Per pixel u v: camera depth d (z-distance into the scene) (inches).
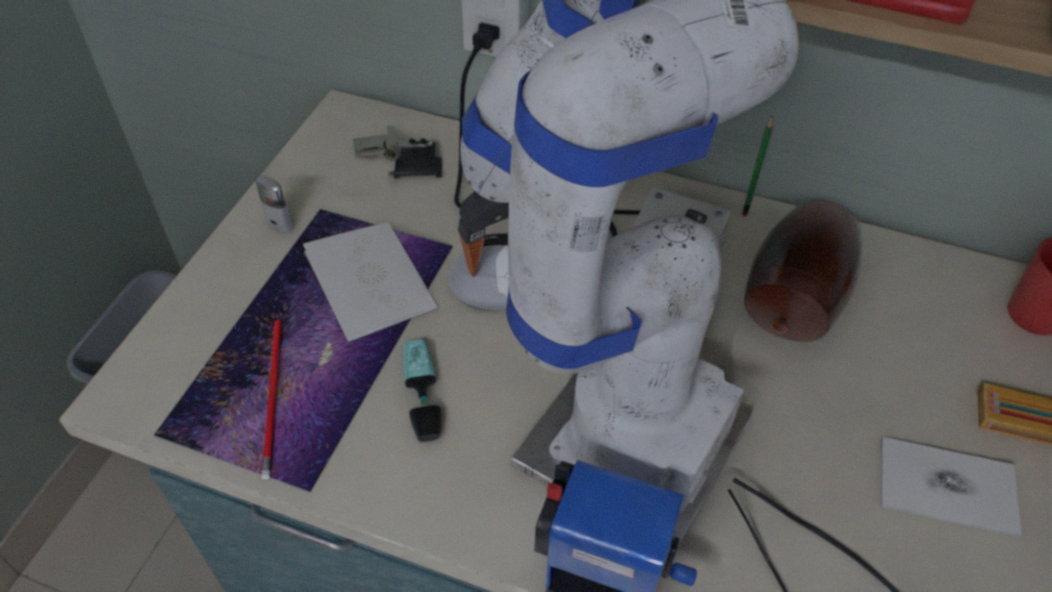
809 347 38.20
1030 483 34.15
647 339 27.93
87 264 60.42
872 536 32.69
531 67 23.94
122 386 36.46
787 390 36.77
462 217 33.76
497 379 36.94
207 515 42.51
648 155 19.17
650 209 37.00
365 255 40.76
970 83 36.94
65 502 64.61
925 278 40.81
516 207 21.47
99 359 59.26
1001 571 31.88
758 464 34.55
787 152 42.66
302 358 37.39
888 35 28.49
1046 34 27.88
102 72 56.33
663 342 27.77
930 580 31.64
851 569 31.87
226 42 50.50
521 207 21.13
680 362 28.56
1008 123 37.62
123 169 61.21
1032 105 36.67
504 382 36.85
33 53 51.18
